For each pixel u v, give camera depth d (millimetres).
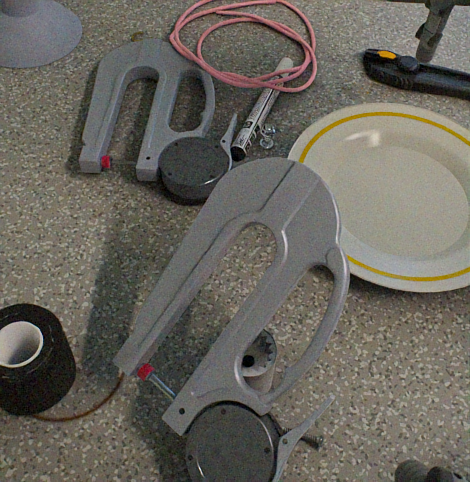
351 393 442
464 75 644
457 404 443
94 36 654
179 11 690
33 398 396
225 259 501
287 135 589
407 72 634
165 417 391
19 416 415
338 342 465
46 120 577
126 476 398
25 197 523
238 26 682
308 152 554
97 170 533
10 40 610
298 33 683
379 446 421
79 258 491
